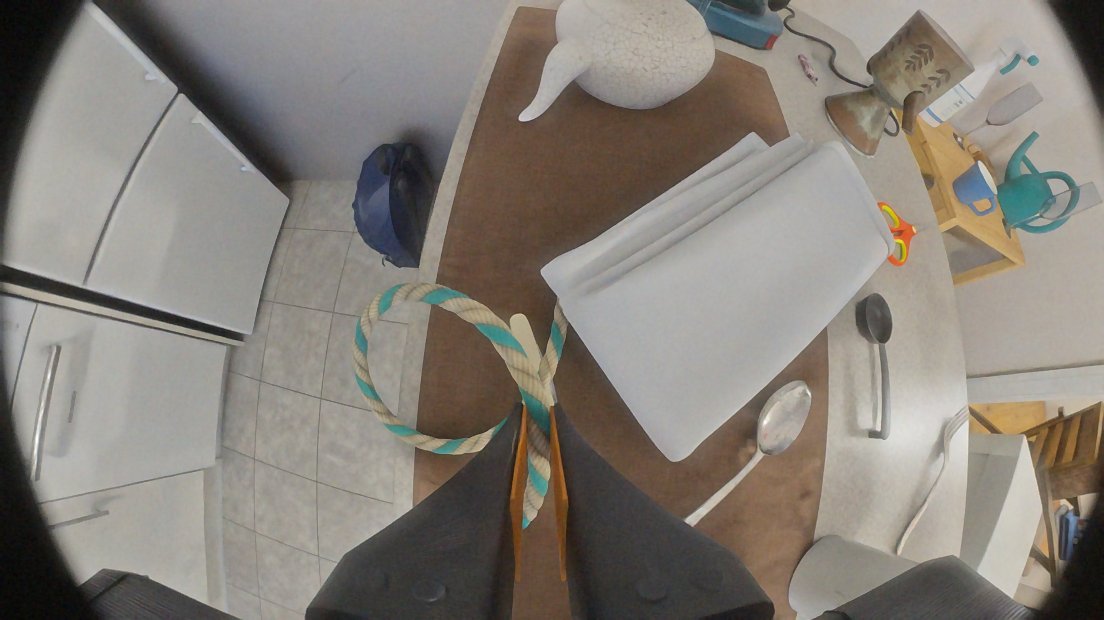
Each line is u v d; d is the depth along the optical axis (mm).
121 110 321
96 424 345
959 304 650
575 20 192
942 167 401
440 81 724
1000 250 407
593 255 189
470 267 211
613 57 195
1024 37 234
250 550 748
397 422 174
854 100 275
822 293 178
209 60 492
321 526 840
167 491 520
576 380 202
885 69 214
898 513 202
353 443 941
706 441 201
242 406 892
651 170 246
